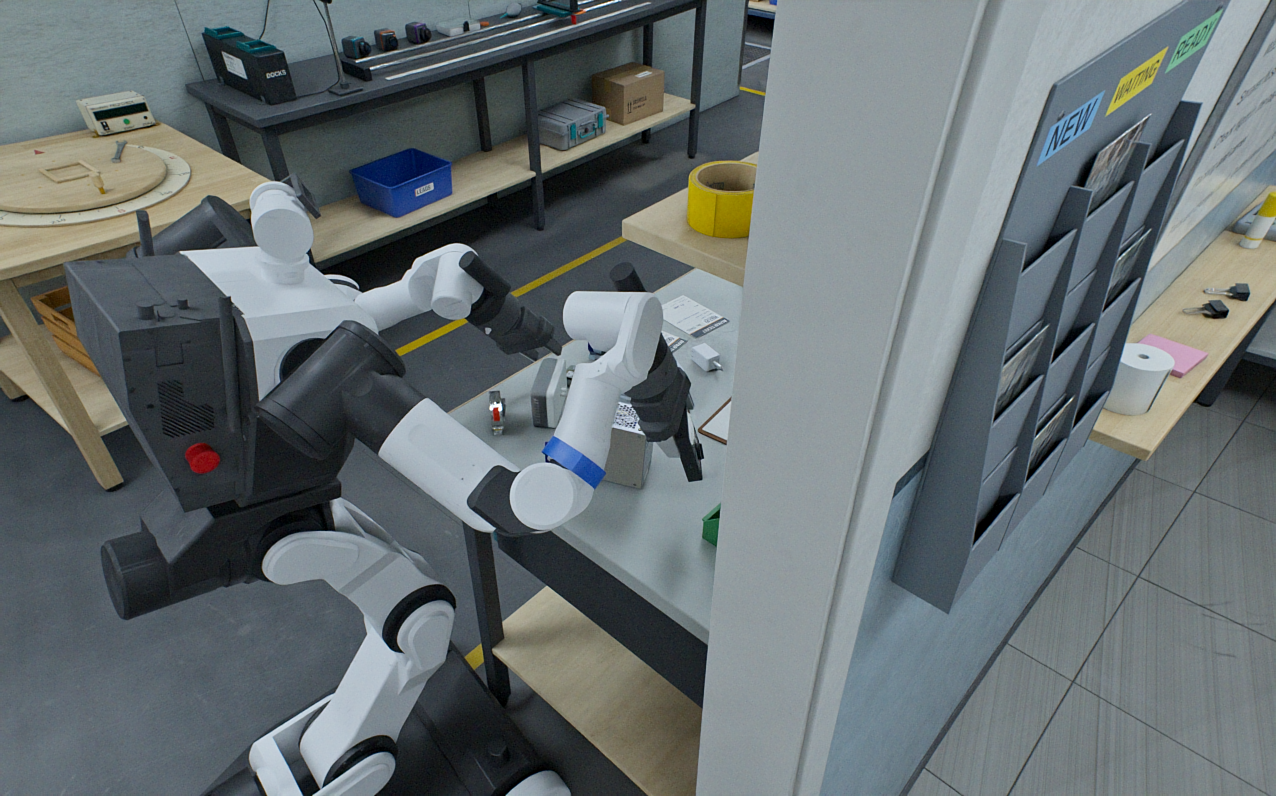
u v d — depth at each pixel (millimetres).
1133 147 851
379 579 1466
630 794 1921
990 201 661
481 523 980
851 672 1031
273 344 1037
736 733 1037
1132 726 2074
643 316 1035
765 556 836
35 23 2783
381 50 3500
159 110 3099
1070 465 1696
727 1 5139
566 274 3788
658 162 4785
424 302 1470
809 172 598
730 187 967
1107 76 716
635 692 1842
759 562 847
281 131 2989
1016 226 726
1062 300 837
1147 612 2326
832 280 626
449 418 1003
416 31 3540
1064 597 2355
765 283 671
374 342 987
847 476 709
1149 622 2302
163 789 1969
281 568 1271
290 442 1000
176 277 1085
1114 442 1224
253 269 1145
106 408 2681
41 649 2268
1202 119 1078
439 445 974
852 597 835
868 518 758
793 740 956
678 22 4890
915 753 1793
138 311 982
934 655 1461
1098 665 2197
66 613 2352
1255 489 2688
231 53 2985
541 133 4163
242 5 3159
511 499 959
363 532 1401
